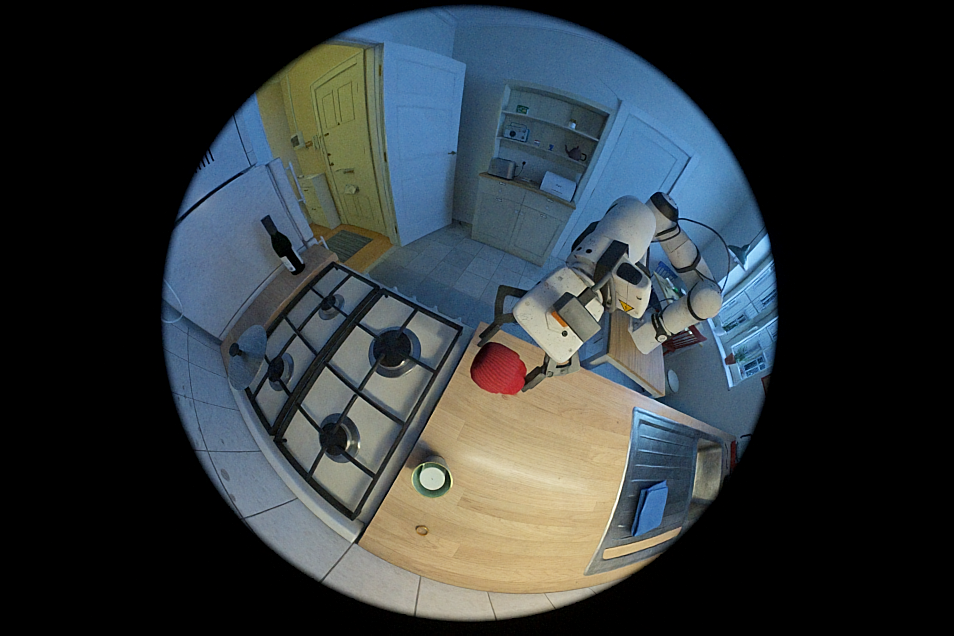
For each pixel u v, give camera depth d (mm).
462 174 1828
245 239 248
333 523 114
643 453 241
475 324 1448
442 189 1757
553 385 348
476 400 317
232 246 210
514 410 312
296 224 421
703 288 212
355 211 1876
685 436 240
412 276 1665
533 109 907
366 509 178
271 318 336
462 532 161
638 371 434
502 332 411
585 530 144
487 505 199
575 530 149
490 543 147
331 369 302
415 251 1889
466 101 1035
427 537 147
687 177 547
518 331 1460
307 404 275
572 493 207
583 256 179
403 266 1732
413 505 185
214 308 190
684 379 866
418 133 1023
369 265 1694
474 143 1444
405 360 364
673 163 575
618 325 540
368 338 399
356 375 343
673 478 164
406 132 946
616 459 242
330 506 146
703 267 230
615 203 299
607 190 1228
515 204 1530
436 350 409
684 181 597
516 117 1037
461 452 258
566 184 1242
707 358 664
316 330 383
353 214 1940
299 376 305
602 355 496
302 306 414
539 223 1581
